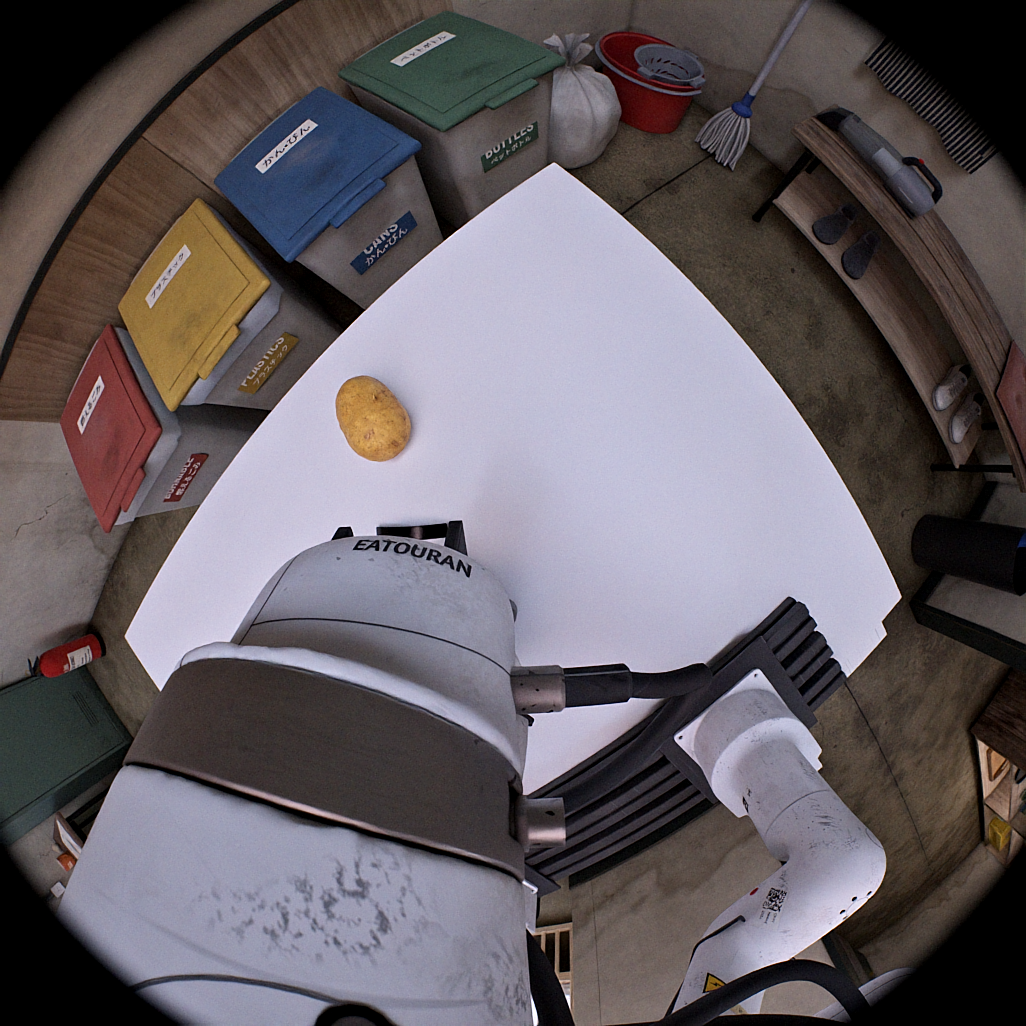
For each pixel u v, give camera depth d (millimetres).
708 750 383
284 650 54
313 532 494
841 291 1028
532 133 715
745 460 446
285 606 81
